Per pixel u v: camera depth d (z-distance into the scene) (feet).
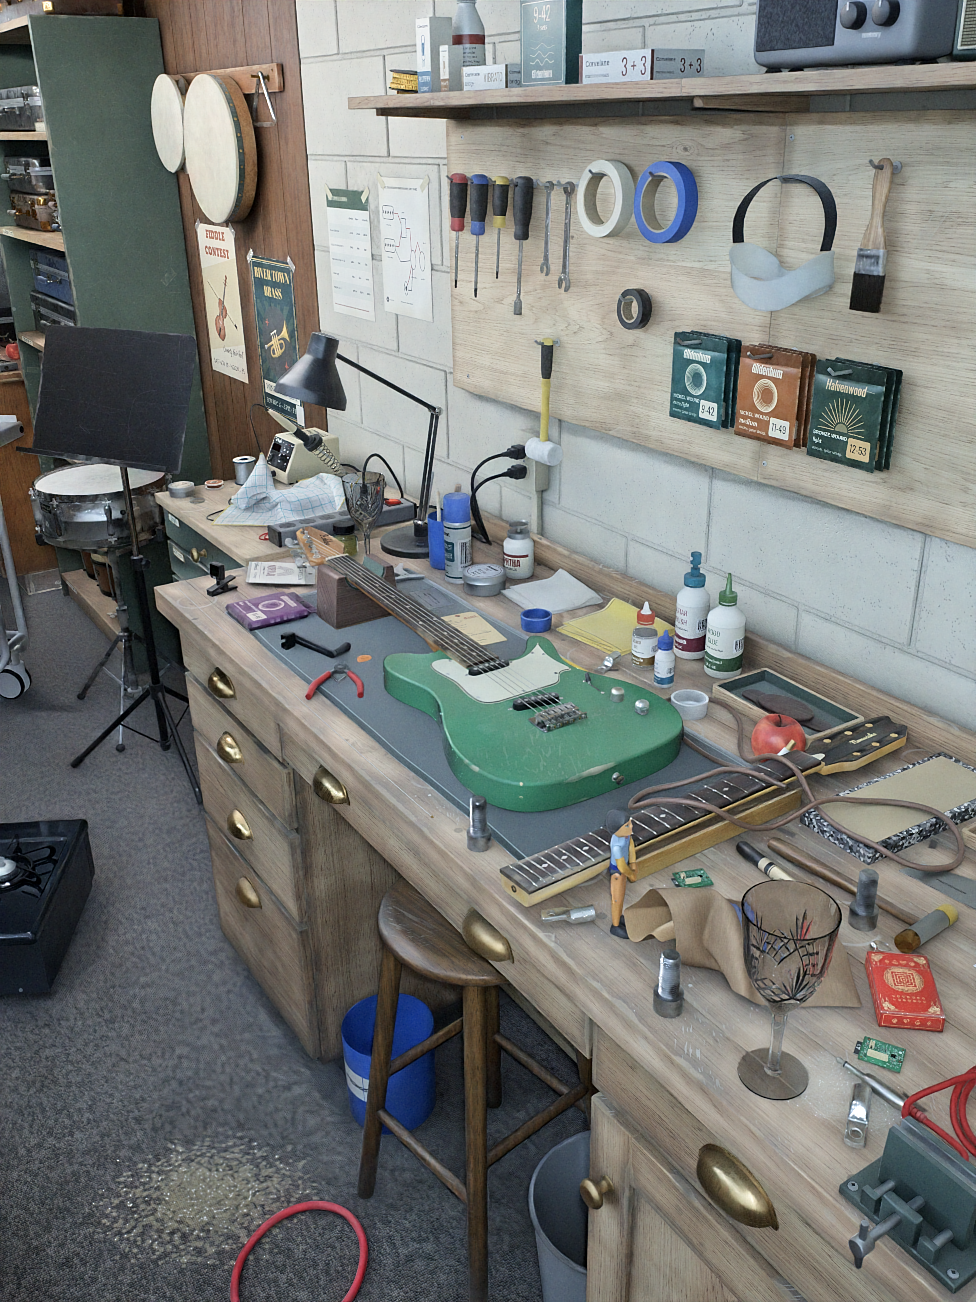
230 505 8.628
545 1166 5.587
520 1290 6.025
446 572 7.184
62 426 9.826
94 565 14.090
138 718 11.932
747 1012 3.693
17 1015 7.957
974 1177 2.859
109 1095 7.287
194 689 7.340
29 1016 7.946
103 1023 7.872
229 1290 6.053
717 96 4.695
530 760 4.843
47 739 11.554
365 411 9.207
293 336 9.994
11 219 13.241
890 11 4.019
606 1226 4.374
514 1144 5.779
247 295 10.628
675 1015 3.673
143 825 10.100
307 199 9.157
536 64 5.485
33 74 12.875
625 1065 3.966
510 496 7.729
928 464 4.801
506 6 6.533
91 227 11.073
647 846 4.375
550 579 7.123
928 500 4.843
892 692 5.390
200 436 12.373
